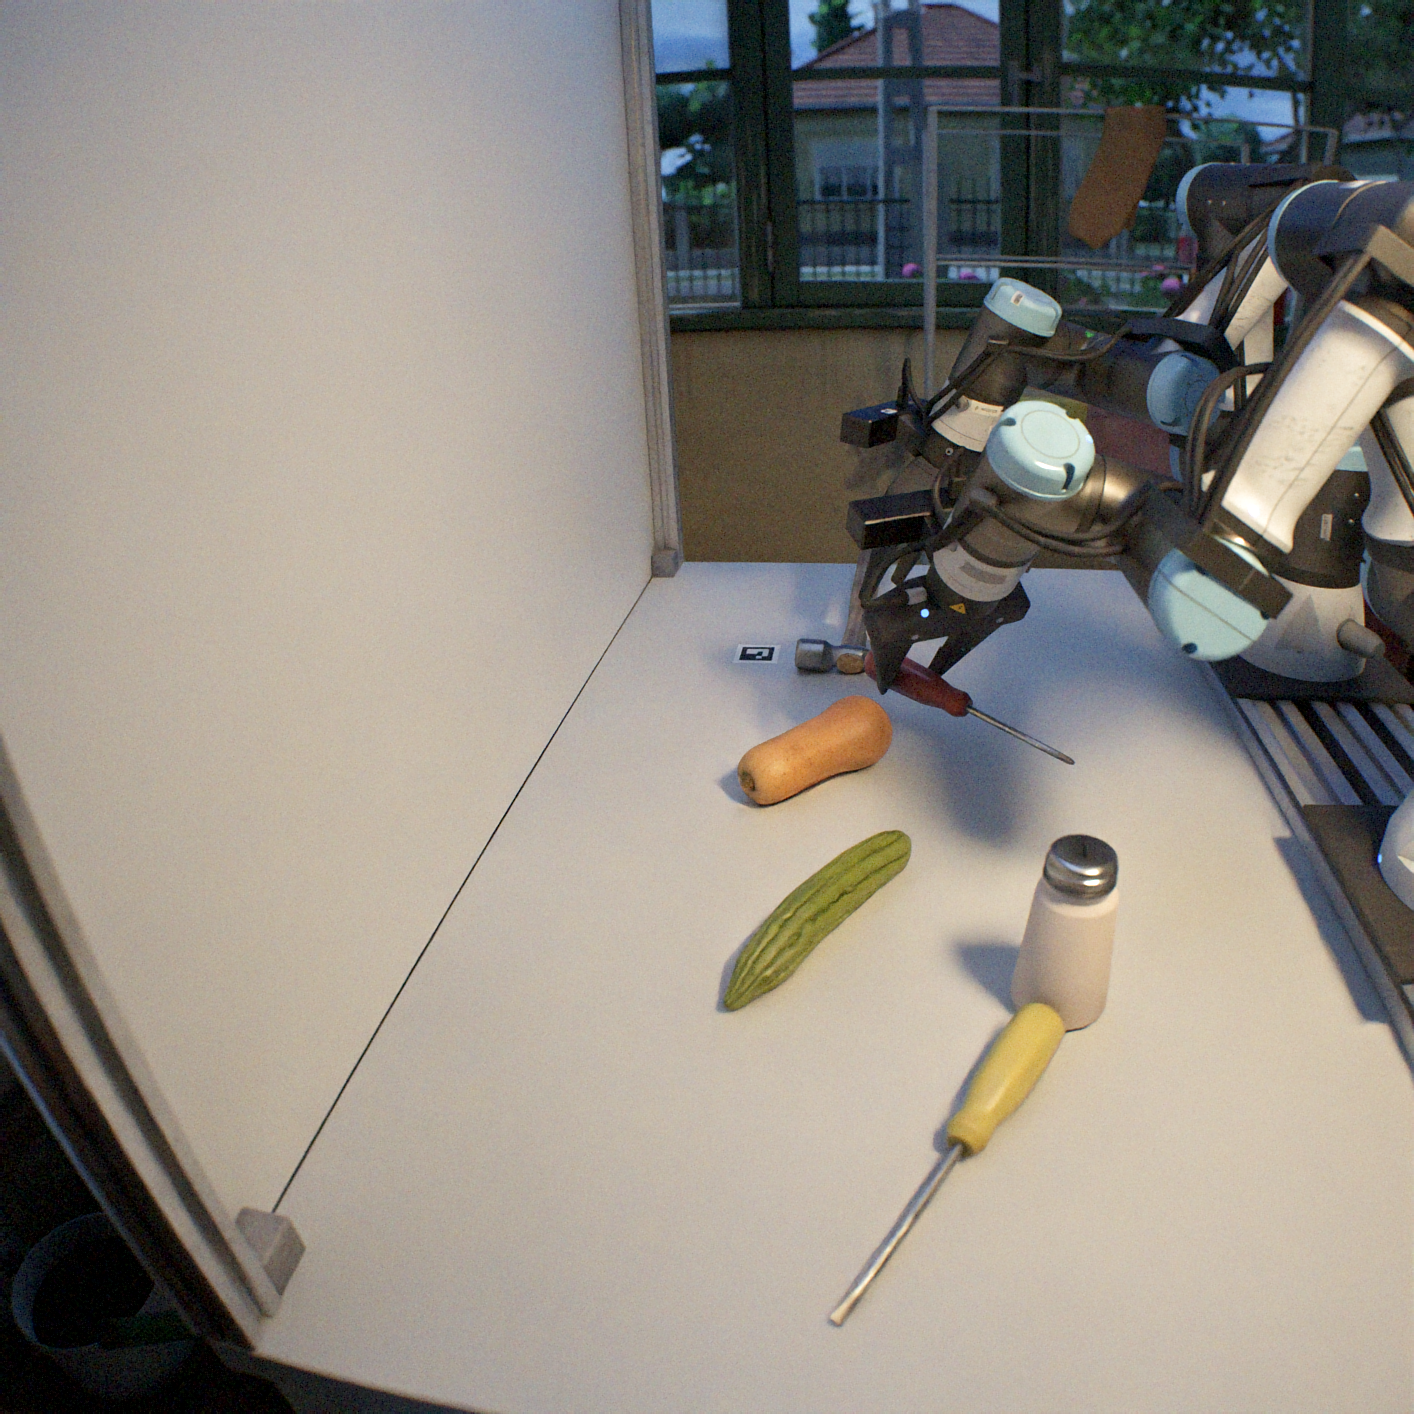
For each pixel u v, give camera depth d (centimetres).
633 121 101.4
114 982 34.4
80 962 29.2
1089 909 50.2
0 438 28.3
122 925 35.0
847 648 95.2
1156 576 49.0
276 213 42.6
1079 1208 42.9
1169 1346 35.9
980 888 65.7
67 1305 67.8
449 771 66.2
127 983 35.1
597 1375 36.8
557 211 82.0
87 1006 29.6
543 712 84.9
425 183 57.5
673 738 86.3
